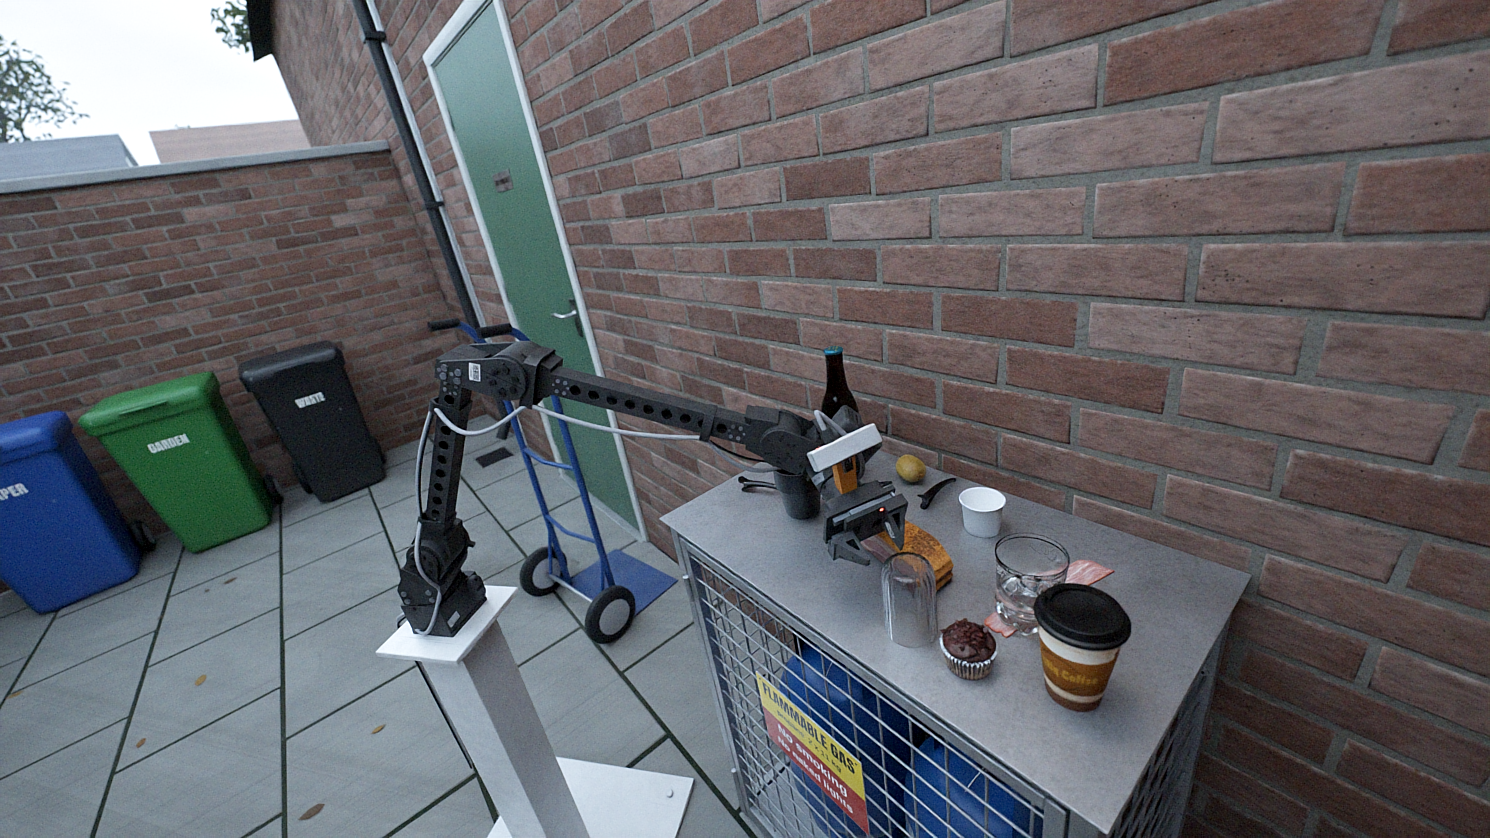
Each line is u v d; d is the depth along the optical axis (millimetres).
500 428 3622
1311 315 591
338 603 2468
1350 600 651
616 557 2427
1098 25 638
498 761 1116
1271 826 820
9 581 2658
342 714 1891
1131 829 678
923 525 914
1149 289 693
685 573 1095
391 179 3743
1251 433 668
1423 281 522
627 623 2002
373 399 3942
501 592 1085
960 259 871
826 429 705
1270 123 561
